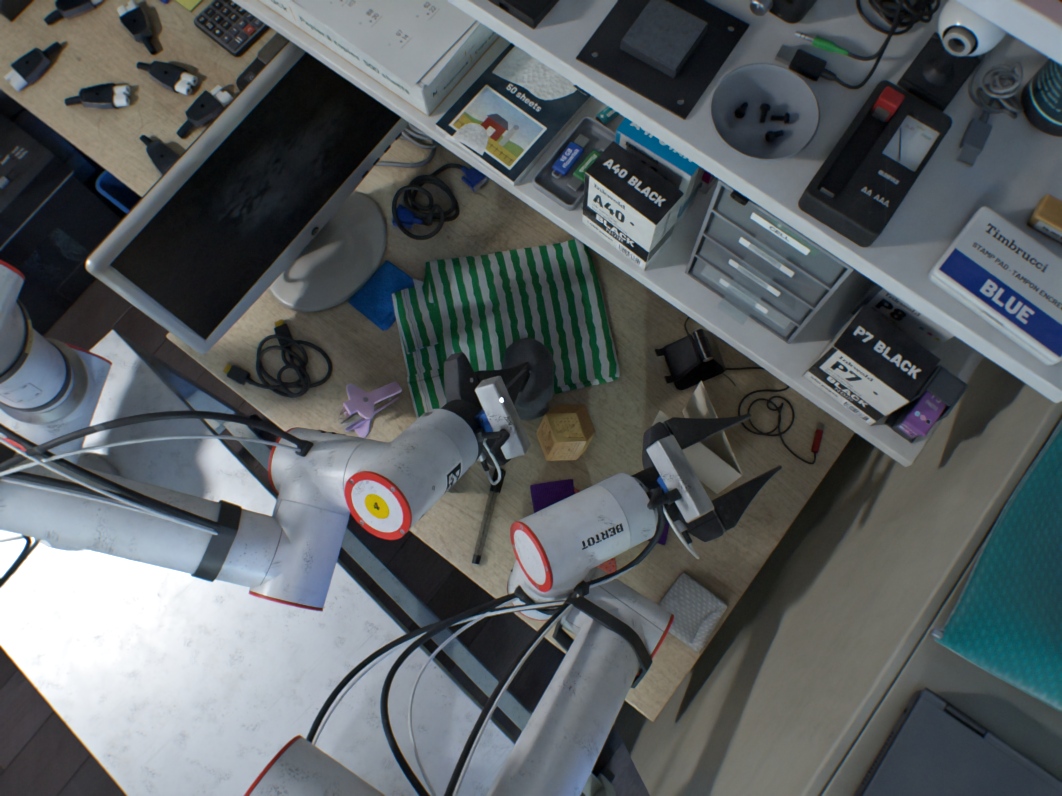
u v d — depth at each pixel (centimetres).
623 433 131.4
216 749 126.0
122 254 102.0
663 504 96.8
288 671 128.4
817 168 64.7
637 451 130.7
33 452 78.0
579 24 68.0
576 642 95.7
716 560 126.7
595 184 84.0
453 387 101.7
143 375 139.7
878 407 83.4
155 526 85.9
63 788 190.5
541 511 93.8
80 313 216.7
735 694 104.7
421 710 126.7
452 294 136.2
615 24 67.7
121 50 149.1
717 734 99.7
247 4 101.8
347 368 134.7
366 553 180.6
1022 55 66.6
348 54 97.4
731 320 91.3
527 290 135.1
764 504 128.5
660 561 126.8
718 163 65.0
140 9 148.4
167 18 150.4
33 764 191.7
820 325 91.0
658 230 84.3
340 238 138.0
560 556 90.3
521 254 137.0
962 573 69.3
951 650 65.8
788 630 102.2
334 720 126.6
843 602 89.5
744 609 135.3
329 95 115.9
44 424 116.2
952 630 65.3
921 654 67.8
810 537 126.3
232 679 128.3
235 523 88.9
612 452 130.8
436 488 91.6
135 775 125.3
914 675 67.4
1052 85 61.2
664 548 127.3
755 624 120.8
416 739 125.8
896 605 74.5
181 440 137.0
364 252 137.8
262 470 206.3
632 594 100.5
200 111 143.2
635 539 95.1
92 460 132.8
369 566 180.0
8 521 81.6
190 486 135.2
